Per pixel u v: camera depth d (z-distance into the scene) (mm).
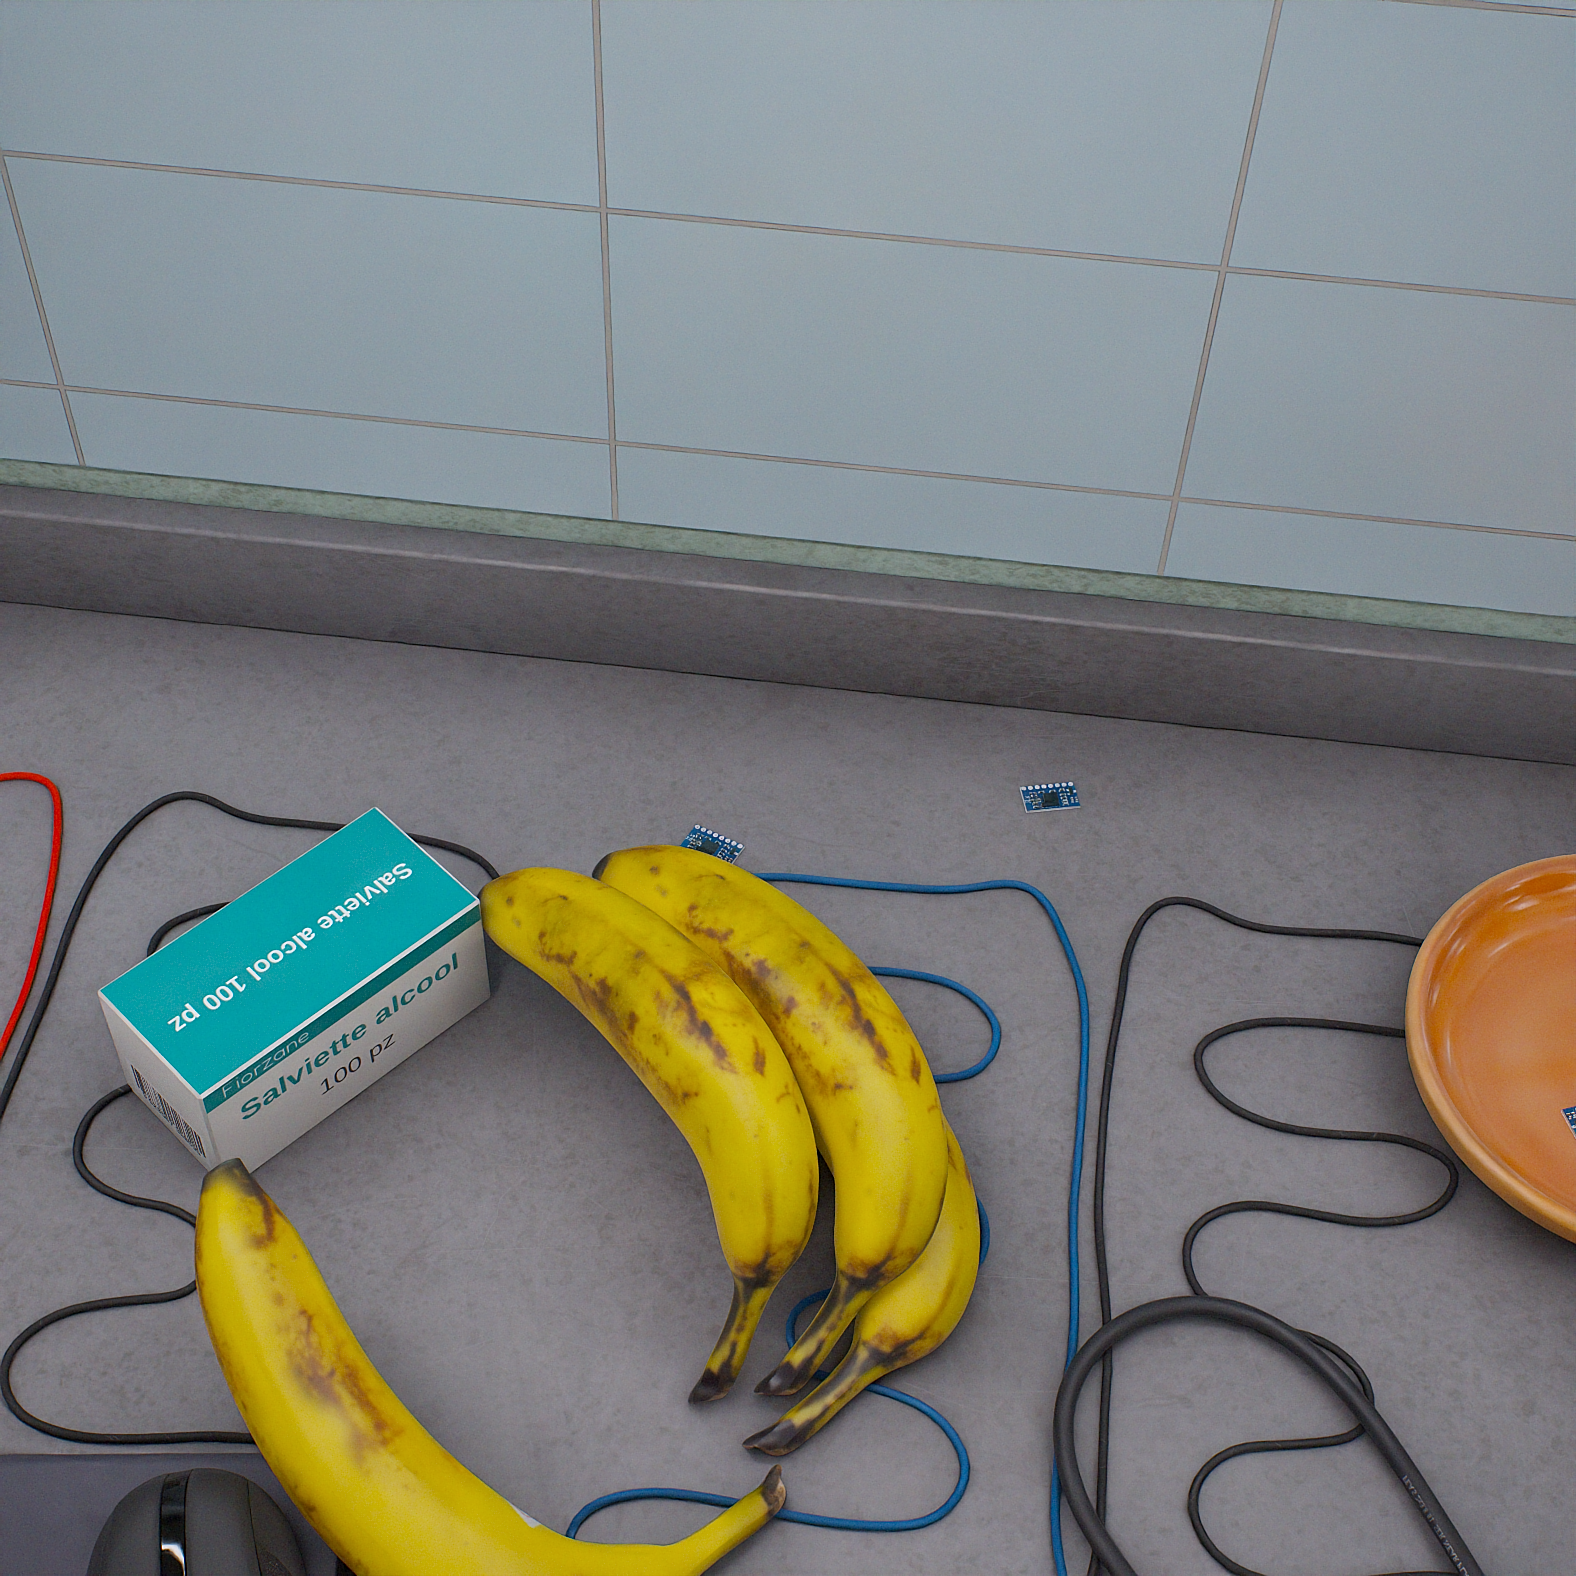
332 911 770
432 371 834
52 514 890
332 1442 649
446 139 760
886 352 805
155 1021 740
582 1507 701
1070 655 883
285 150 770
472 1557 647
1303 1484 713
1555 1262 763
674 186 764
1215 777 890
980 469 840
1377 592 864
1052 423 821
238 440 870
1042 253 767
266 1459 658
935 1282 720
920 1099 711
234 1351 658
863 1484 708
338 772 879
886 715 905
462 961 788
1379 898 855
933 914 845
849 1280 711
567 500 874
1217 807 880
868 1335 719
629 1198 768
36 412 871
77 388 860
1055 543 863
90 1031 803
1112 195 747
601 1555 663
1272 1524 704
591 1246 756
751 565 883
